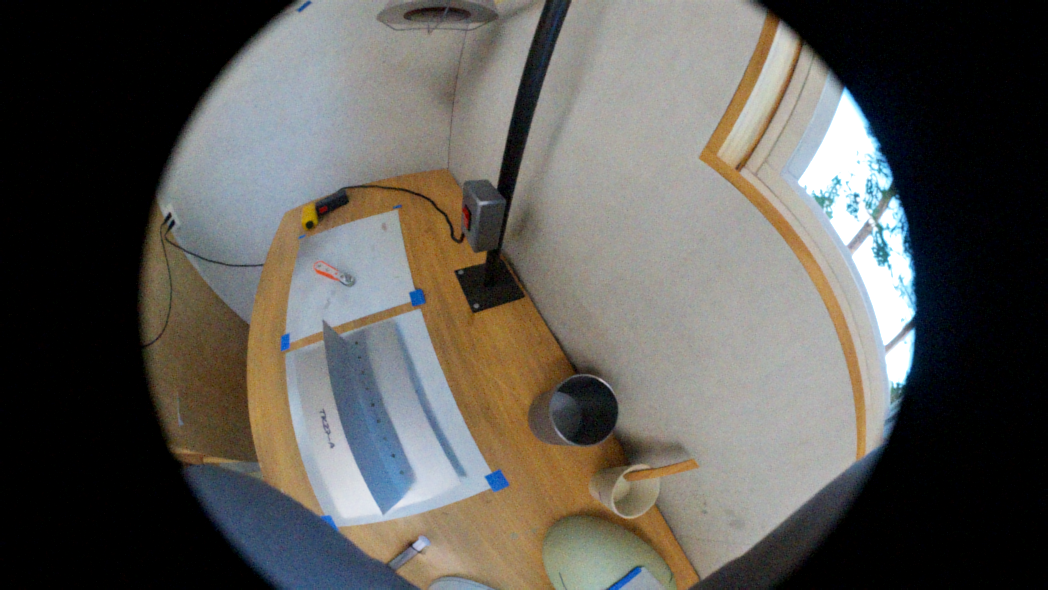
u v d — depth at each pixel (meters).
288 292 0.288
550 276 0.354
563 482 0.246
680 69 0.077
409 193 0.528
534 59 0.113
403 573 0.103
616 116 0.155
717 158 0.101
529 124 0.177
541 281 0.383
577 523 0.193
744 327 0.123
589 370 0.335
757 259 0.103
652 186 0.162
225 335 0.344
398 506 0.164
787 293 0.085
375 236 0.414
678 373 0.193
